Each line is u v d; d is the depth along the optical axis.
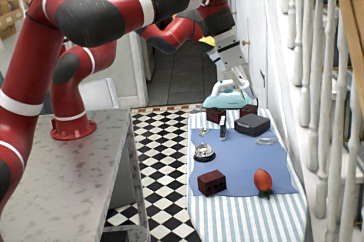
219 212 1.240
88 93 2.579
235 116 1.858
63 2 0.857
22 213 1.355
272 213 1.213
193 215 1.239
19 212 1.361
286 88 1.606
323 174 1.243
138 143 3.684
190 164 1.511
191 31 1.550
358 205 1.458
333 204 1.154
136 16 0.881
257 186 1.276
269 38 1.918
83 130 1.866
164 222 2.641
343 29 0.950
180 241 2.464
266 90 2.090
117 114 2.044
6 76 1.009
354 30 0.820
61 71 1.688
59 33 0.999
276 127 1.726
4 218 1.339
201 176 1.331
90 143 1.778
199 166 1.491
